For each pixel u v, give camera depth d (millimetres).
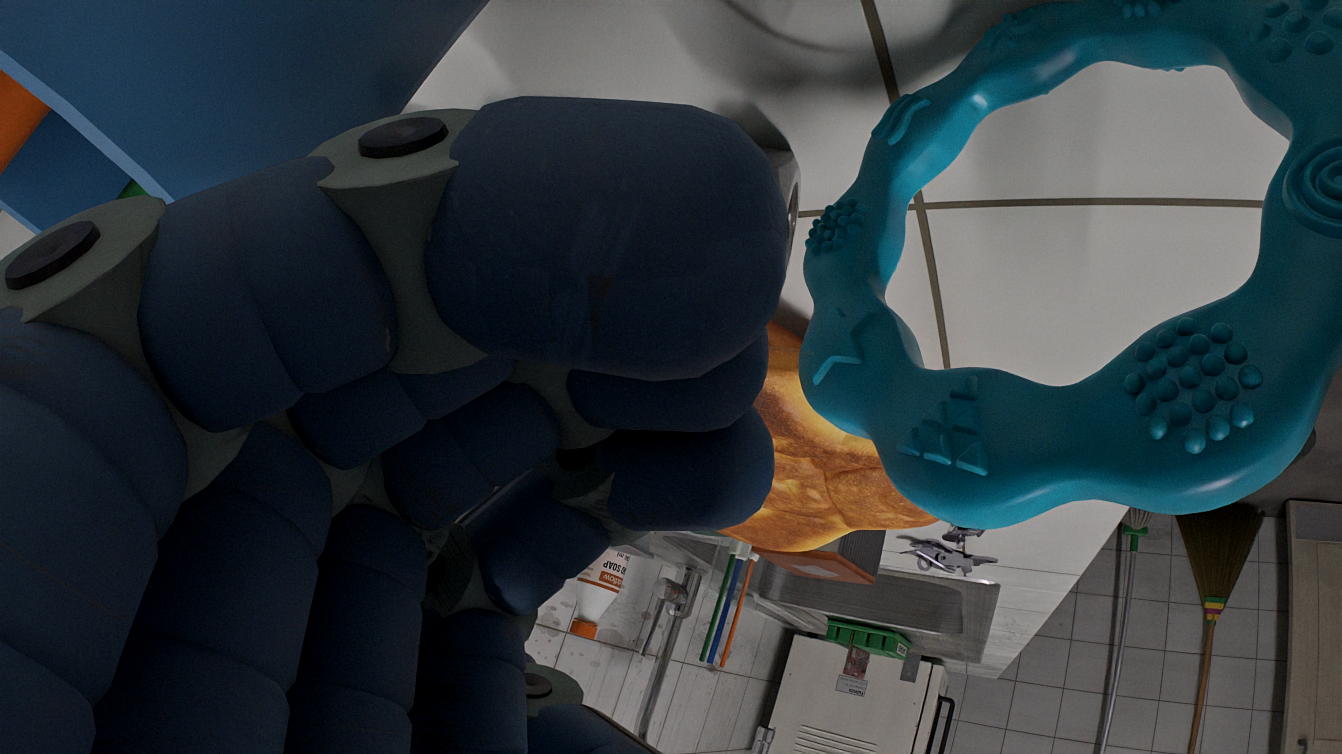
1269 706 1404
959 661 1280
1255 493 1608
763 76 127
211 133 52
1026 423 58
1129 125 100
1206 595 1654
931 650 1220
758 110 137
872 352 83
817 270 105
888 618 936
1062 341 173
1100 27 71
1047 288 155
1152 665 1734
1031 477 56
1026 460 57
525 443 53
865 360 84
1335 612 1270
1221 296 126
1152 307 142
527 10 127
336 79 68
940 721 2054
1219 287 124
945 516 65
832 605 995
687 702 1143
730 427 57
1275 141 83
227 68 51
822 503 240
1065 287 151
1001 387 63
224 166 55
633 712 976
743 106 138
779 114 136
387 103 85
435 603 57
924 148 98
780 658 1601
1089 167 114
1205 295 129
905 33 105
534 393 53
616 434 61
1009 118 113
